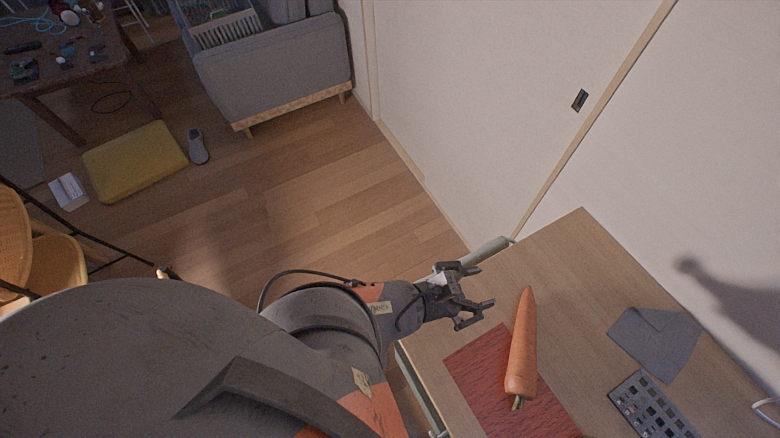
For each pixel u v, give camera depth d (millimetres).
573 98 785
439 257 1661
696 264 680
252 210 1797
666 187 665
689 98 564
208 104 2191
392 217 1773
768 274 576
